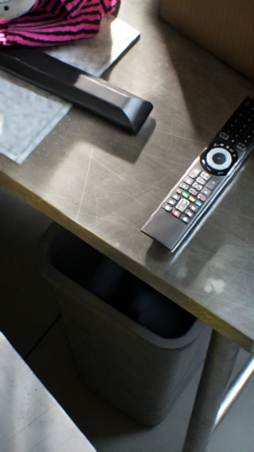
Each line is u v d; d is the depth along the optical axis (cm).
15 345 214.3
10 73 131.8
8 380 116.5
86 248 174.3
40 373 211.8
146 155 128.5
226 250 123.0
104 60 134.1
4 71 132.2
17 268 221.9
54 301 218.7
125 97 129.1
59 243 161.8
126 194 126.0
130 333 153.6
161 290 124.0
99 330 168.1
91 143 129.1
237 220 124.8
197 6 129.7
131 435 206.5
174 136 129.8
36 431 114.0
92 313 162.6
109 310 153.4
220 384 147.3
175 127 130.3
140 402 190.7
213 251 122.9
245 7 123.1
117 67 134.1
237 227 124.4
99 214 124.8
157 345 151.2
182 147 129.1
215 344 135.1
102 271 188.6
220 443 206.1
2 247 224.0
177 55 135.1
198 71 134.1
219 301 120.2
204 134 130.0
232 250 123.0
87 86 129.6
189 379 205.7
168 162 128.1
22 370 117.0
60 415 114.8
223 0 125.1
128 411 202.6
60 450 113.1
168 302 218.5
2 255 223.2
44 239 158.3
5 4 98.3
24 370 117.0
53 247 160.4
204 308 119.9
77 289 154.8
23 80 131.7
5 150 127.9
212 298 120.3
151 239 123.5
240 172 127.7
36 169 127.3
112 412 208.5
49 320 216.9
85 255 175.7
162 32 136.7
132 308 217.1
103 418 207.9
